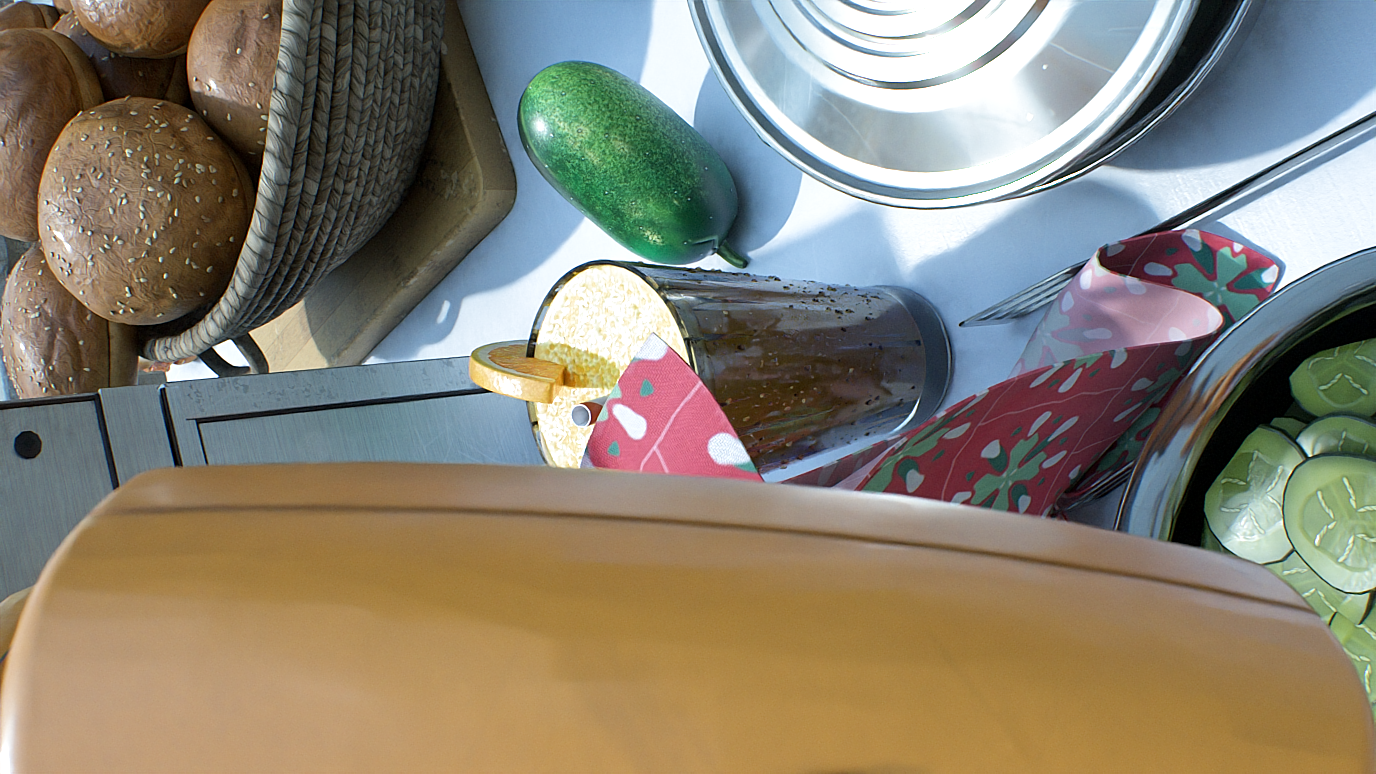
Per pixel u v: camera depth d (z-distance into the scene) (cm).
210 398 42.2
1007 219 38.2
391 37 49.8
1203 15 31.6
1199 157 33.4
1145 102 28.8
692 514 5.3
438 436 48.5
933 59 30.4
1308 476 26.7
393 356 65.1
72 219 48.8
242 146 52.1
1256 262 32.2
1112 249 32.7
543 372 33.1
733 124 46.2
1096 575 5.3
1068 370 27.7
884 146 32.9
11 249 190.3
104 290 49.8
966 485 29.2
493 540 5.0
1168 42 26.5
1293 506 27.0
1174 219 32.3
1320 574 26.7
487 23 56.7
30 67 52.1
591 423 27.2
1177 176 33.9
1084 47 28.0
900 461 26.3
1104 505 36.7
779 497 5.6
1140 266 34.1
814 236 43.9
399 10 50.3
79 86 53.9
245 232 51.8
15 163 52.4
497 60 56.4
